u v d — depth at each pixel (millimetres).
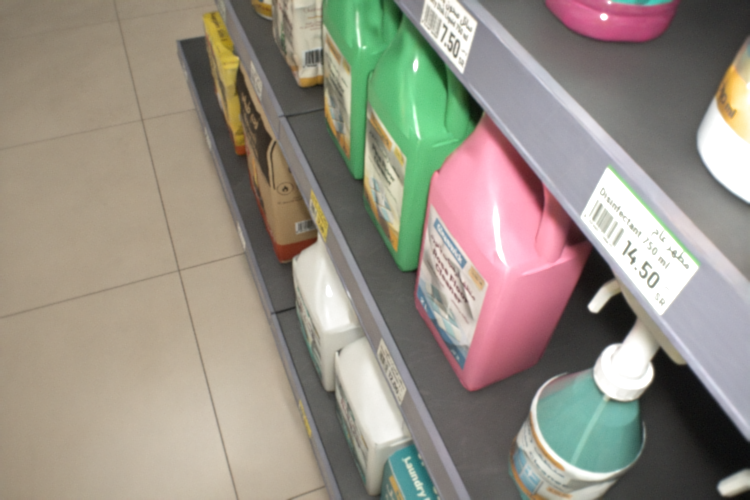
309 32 824
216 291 1430
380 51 636
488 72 357
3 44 2055
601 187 288
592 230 299
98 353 1312
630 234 277
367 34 638
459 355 567
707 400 593
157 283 1437
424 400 583
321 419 1035
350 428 922
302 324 1079
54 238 1513
